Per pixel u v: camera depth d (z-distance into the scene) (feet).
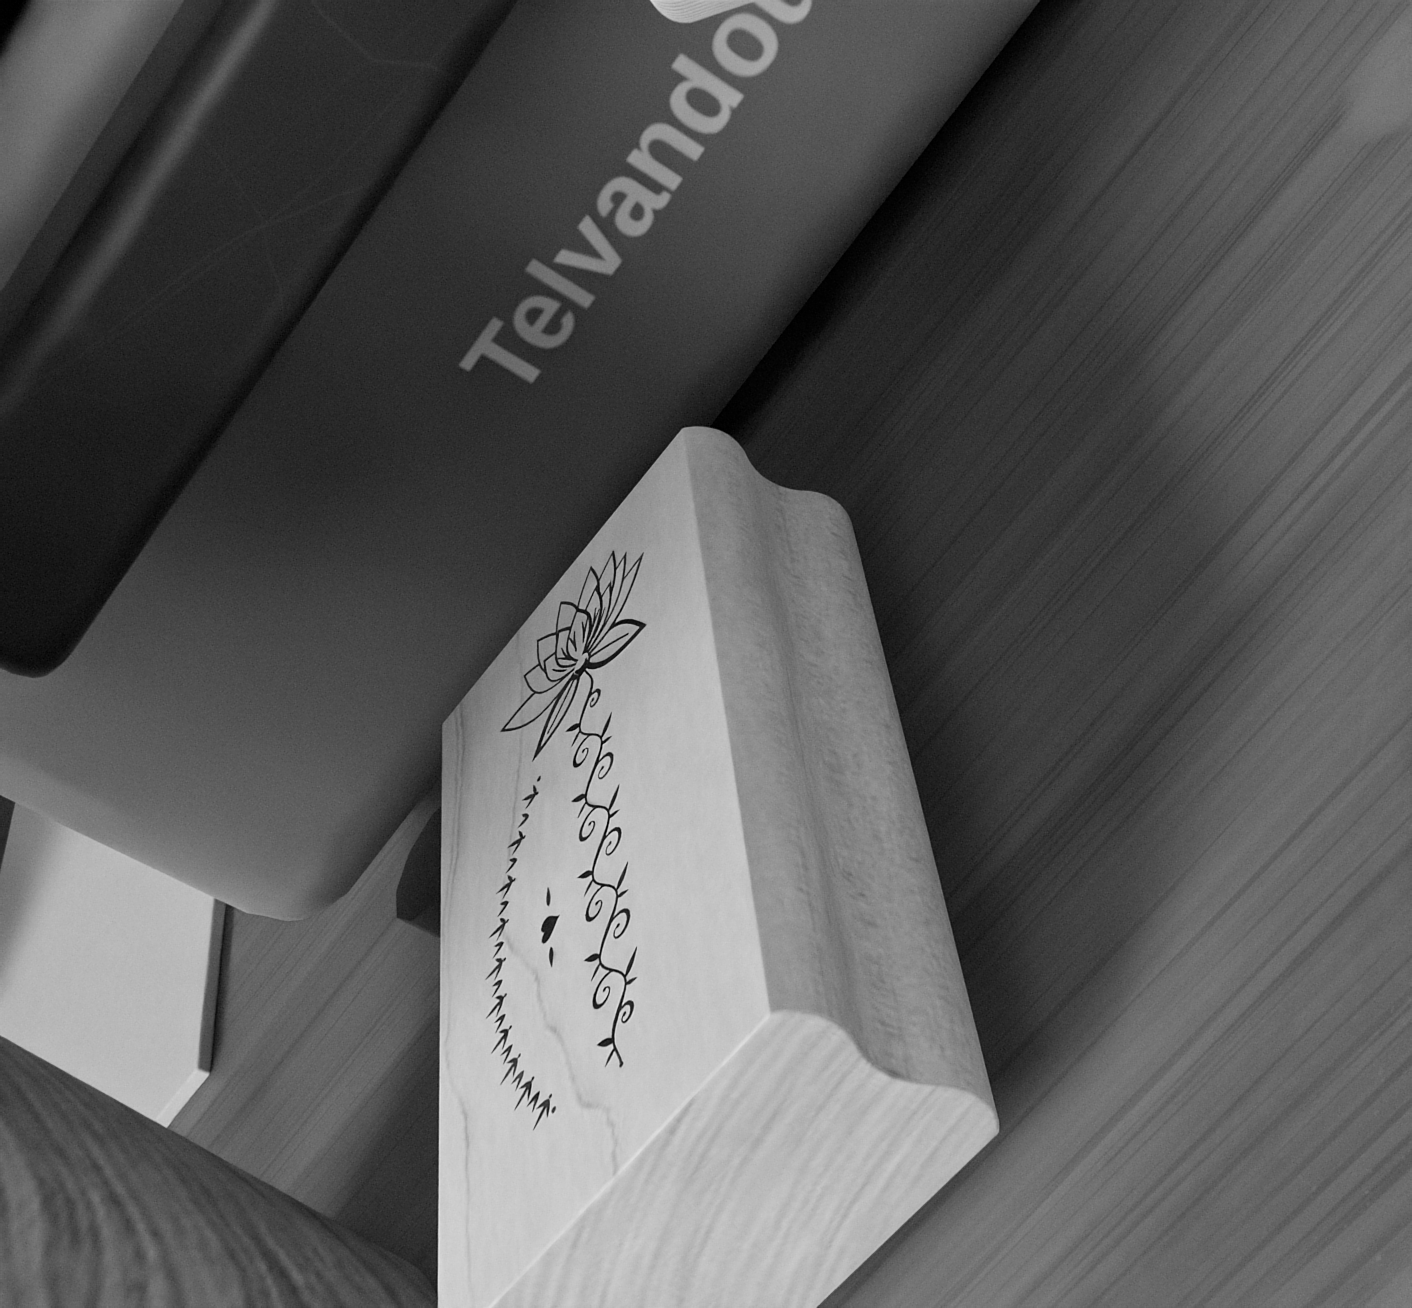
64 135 0.789
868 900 0.596
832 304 0.899
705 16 0.251
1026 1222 0.557
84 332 0.715
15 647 0.764
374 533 0.869
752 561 0.685
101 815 0.918
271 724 0.904
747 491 0.721
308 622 0.884
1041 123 0.824
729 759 0.608
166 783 0.911
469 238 0.819
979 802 0.657
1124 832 0.597
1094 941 0.586
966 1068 0.556
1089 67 0.814
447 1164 0.632
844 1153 0.558
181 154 0.693
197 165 0.694
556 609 0.755
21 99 0.789
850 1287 0.602
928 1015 0.566
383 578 0.879
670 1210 0.564
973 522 0.733
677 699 0.650
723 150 0.813
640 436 0.863
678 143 0.809
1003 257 0.800
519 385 0.847
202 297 0.714
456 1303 0.591
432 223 0.815
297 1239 0.747
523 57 0.790
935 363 0.805
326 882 0.946
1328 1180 0.486
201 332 0.719
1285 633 0.581
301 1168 0.930
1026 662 0.671
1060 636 0.663
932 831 0.670
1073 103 0.811
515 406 0.851
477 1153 0.621
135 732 0.899
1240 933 0.543
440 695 0.907
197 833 0.924
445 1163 0.634
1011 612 0.690
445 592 0.884
